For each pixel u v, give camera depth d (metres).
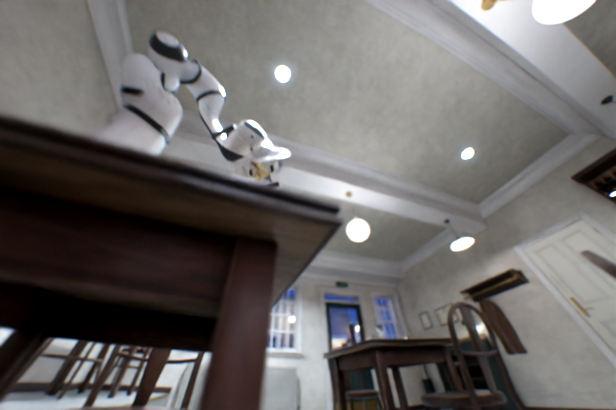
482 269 3.437
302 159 2.717
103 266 0.187
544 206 2.797
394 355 1.185
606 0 1.579
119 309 0.523
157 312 0.554
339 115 2.421
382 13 1.709
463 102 2.286
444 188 3.324
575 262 2.361
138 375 2.052
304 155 2.740
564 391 2.157
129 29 1.729
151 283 0.195
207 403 0.144
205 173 0.226
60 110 1.472
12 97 1.151
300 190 3.313
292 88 2.188
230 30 1.785
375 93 2.230
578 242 2.381
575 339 2.194
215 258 0.241
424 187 3.269
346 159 2.878
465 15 1.421
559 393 2.189
